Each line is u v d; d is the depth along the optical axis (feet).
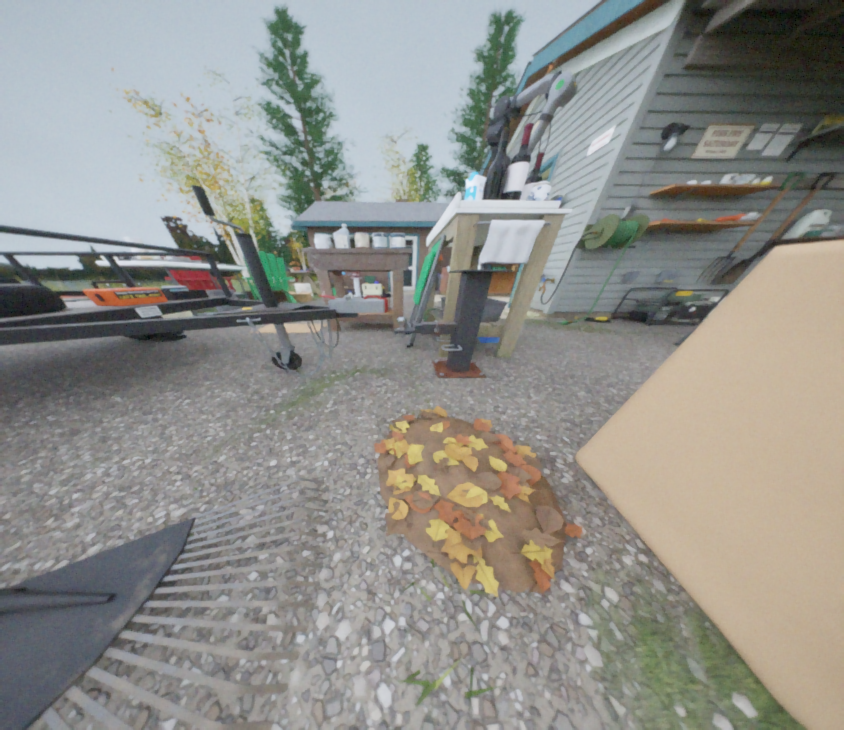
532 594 1.081
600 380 3.345
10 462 1.844
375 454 1.935
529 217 3.019
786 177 5.916
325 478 1.703
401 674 0.862
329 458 1.891
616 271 7.486
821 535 0.741
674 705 0.801
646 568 1.179
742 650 0.887
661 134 5.409
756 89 4.995
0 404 2.682
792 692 0.765
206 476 1.718
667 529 1.174
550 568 1.087
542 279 8.040
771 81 4.930
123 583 1.005
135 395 2.893
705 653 0.912
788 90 5.010
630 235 6.020
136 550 1.129
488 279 2.669
